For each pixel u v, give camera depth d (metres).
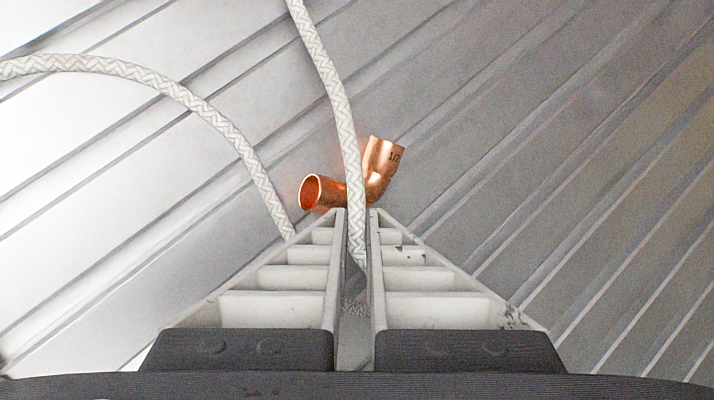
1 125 0.162
